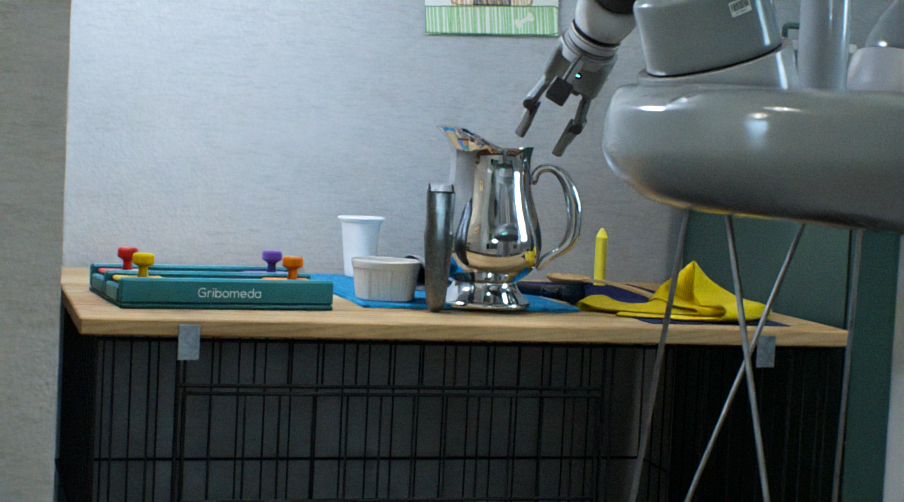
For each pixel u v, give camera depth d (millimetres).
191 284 2001
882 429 2262
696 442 2685
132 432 2540
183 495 2567
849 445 2249
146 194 2519
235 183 2554
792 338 2108
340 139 2593
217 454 2577
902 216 1460
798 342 2111
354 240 2484
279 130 2566
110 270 2060
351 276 2496
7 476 1729
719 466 2603
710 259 2657
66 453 2316
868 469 2259
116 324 1881
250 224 2565
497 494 2704
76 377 2155
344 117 2592
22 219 1714
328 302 2066
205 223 2546
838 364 2264
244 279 2029
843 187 1452
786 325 2156
